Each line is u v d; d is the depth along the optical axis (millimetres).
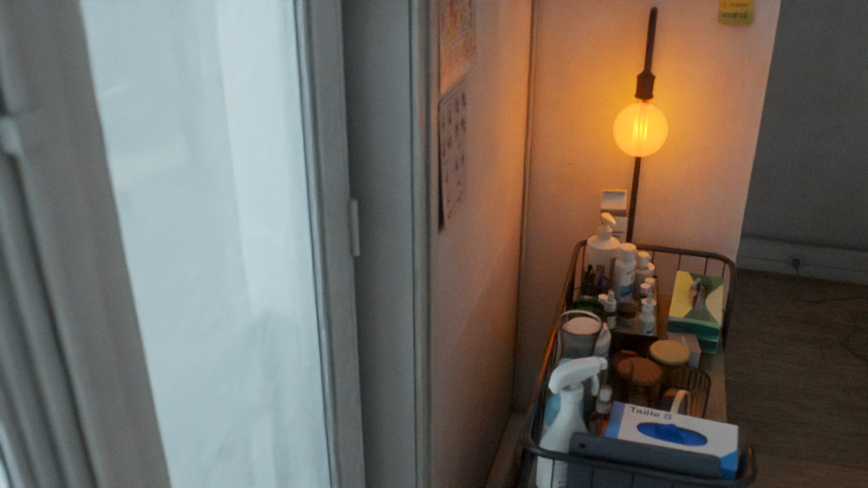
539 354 2385
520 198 2142
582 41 1961
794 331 3195
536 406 1462
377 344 1335
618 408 1451
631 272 1849
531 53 1999
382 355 1342
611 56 1956
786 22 3208
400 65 1115
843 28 3154
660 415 1432
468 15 1359
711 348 1839
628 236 2087
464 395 1765
